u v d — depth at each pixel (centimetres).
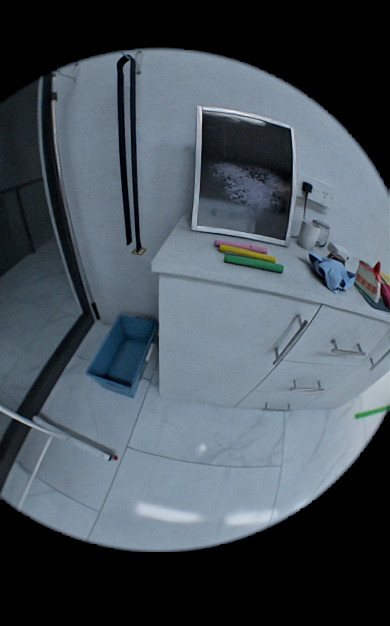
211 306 40.0
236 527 29.2
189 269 34.3
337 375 42.7
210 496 46.5
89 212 76.0
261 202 40.9
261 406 69.6
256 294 34.6
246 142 33.7
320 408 62.3
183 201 63.3
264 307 35.9
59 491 44.1
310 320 33.8
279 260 37.8
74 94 36.2
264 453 59.3
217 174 40.4
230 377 57.4
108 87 34.4
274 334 39.8
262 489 43.7
